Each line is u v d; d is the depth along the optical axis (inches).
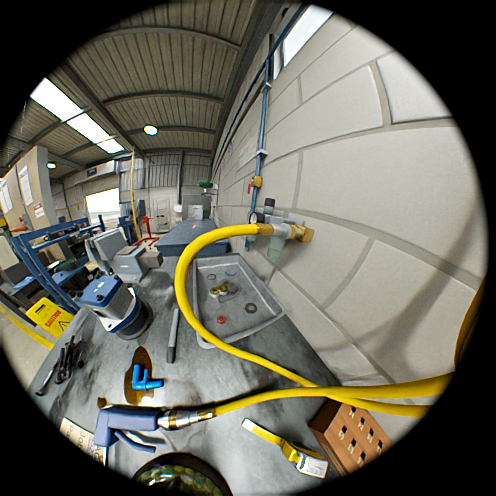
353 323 2.33
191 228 34.87
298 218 8.10
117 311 2.85
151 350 3.20
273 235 5.08
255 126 10.47
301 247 8.06
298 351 4.38
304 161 5.66
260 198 14.18
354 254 3.36
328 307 4.68
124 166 56.17
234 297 10.82
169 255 20.74
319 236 6.13
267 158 10.49
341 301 3.77
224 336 6.19
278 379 2.54
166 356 3.17
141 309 5.08
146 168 77.47
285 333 6.40
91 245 4.14
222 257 16.46
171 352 3.56
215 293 10.30
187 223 44.06
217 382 2.52
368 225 2.32
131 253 8.93
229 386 2.31
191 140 71.63
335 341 2.94
